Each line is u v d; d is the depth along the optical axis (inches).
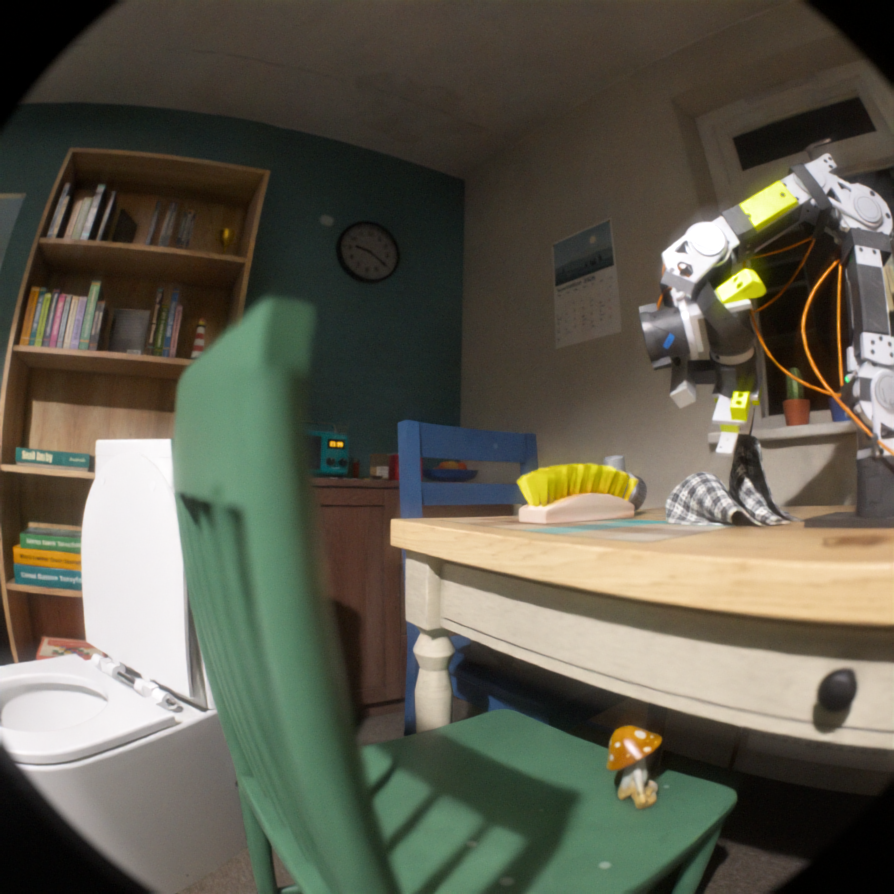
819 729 9.87
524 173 77.71
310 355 73.97
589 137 65.09
